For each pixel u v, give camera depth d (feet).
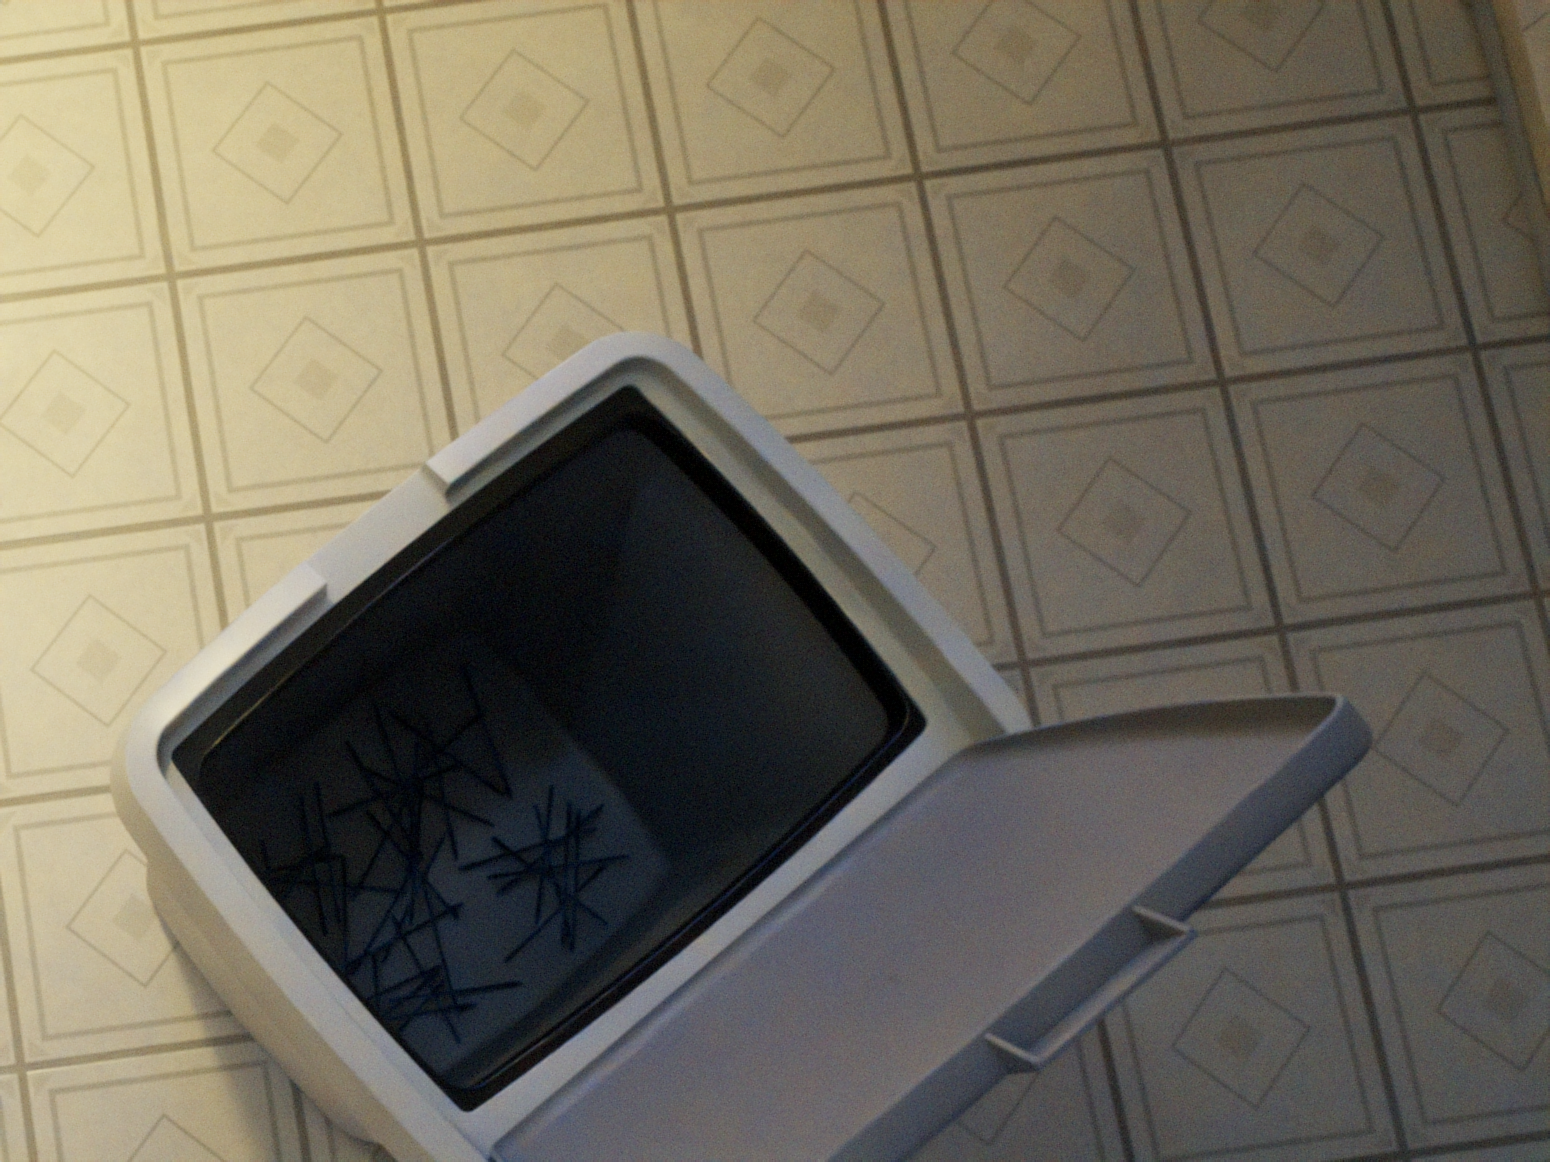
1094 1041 3.602
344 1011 2.386
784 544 2.531
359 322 3.821
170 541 3.759
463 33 3.910
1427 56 3.884
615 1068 2.423
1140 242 3.832
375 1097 2.379
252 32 3.914
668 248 3.838
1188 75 3.883
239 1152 3.585
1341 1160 3.566
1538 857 3.645
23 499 3.774
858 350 3.804
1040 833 2.159
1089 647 3.712
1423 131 3.861
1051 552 3.740
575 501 2.971
